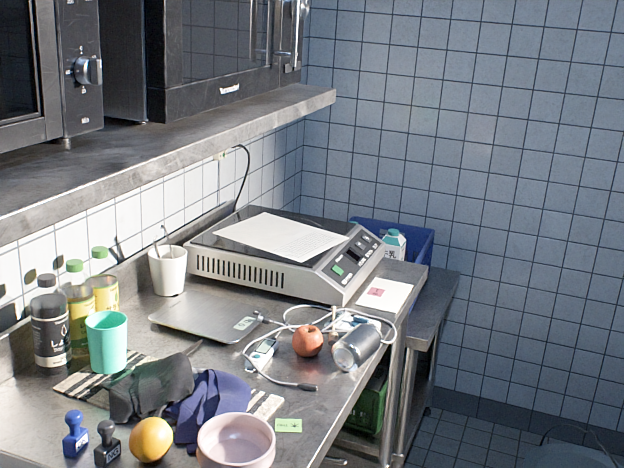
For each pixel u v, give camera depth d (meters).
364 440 2.249
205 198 1.918
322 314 1.571
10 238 0.623
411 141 2.411
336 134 2.502
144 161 0.804
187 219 1.844
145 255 1.615
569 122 2.207
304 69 2.437
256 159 2.192
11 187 0.683
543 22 2.140
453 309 2.558
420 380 2.606
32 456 1.068
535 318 2.457
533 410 2.574
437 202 2.448
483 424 2.638
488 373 2.591
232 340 1.402
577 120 2.196
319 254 1.656
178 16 0.907
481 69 2.250
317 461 1.129
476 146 2.336
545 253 2.369
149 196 1.649
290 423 1.183
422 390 2.543
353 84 2.419
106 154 0.820
